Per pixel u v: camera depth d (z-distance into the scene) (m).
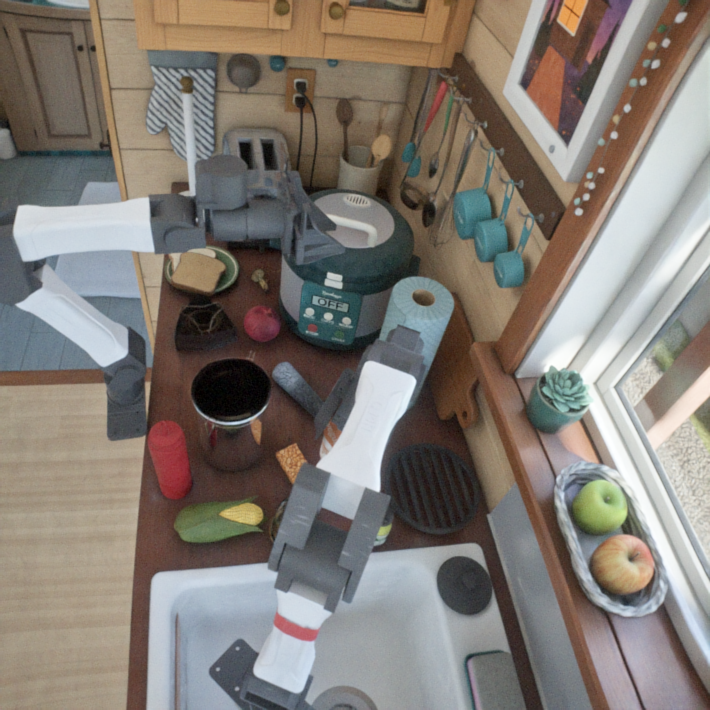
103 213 0.747
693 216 0.635
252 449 0.959
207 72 1.289
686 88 0.534
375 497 0.508
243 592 0.899
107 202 2.838
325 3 0.947
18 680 1.473
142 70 1.286
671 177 0.622
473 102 0.999
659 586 0.659
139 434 1.005
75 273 2.481
